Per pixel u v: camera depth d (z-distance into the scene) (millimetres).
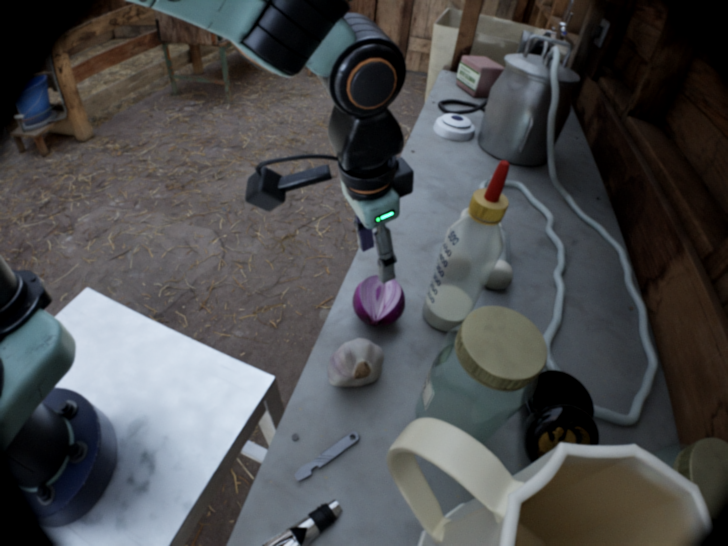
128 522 358
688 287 473
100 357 485
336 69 187
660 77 735
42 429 315
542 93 721
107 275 1420
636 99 791
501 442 402
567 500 261
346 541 323
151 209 1722
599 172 873
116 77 2878
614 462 201
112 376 469
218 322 1334
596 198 790
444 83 1189
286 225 1738
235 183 1927
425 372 453
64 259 1450
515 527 160
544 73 696
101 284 1384
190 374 487
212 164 2033
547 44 744
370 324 451
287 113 2563
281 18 151
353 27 185
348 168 250
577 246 661
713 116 601
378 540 326
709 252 474
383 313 452
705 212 543
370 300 459
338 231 1749
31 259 1429
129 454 407
